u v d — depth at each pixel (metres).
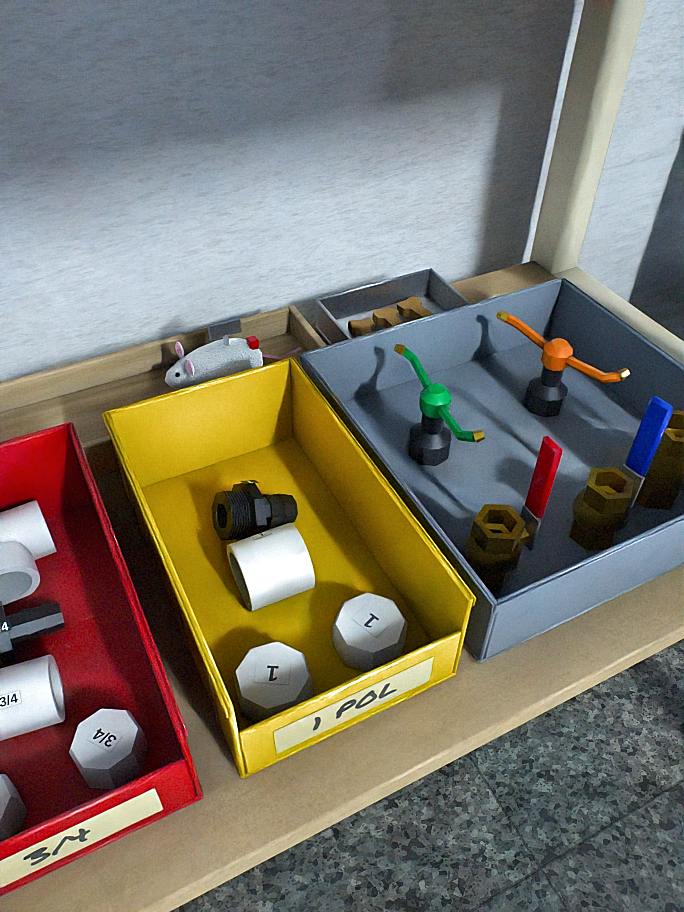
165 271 0.626
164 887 0.339
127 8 0.490
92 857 0.347
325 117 0.604
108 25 0.492
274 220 0.642
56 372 0.564
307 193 0.640
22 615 0.417
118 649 0.423
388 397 0.587
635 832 0.696
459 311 0.576
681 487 0.486
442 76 0.629
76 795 0.365
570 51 0.672
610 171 0.792
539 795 0.719
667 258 0.936
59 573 0.461
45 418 0.560
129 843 0.352
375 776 0.376
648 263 0.924
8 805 0.342
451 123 0.662
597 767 0.740
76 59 0.496
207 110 0.557
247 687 0.385
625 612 0.448
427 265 0.757
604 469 0.461
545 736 0.762
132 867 0.344
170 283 0.635
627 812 0.709
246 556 0.423
